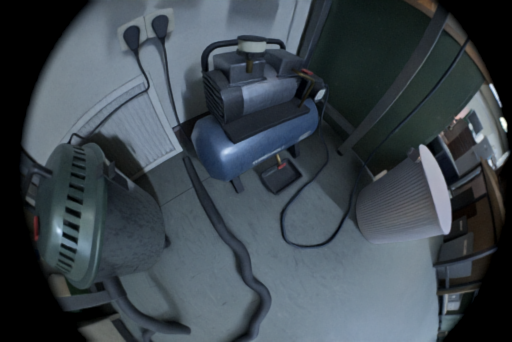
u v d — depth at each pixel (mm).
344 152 573
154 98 284
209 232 387
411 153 267
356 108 513
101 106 167
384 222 336
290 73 231
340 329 249
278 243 404
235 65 158
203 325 231
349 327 249
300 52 455
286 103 333
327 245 417
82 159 93
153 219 270
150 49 180
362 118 513
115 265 111
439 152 328
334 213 475
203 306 269
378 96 394
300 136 398
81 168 88
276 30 334
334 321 272
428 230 181
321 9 244
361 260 397
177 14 142
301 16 301
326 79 551
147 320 94
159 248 272
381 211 352
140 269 199
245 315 277
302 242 414
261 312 268
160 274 286
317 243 417
